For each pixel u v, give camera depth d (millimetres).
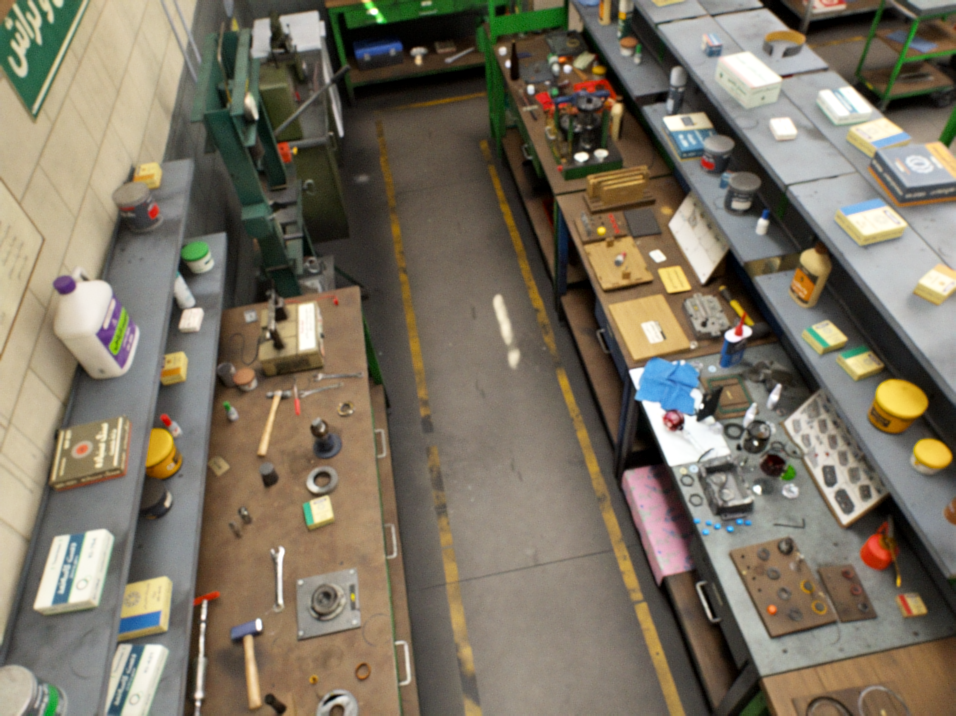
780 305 2279
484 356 3994
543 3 6990
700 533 2255
